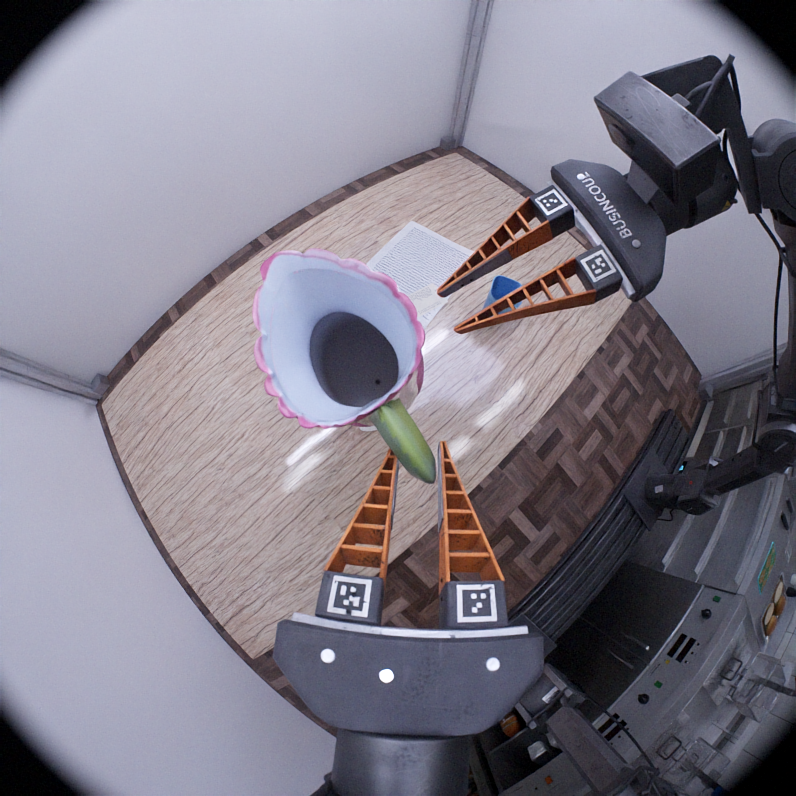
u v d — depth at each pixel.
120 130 0.195
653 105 0.060
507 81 0.453
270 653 0.420
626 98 0.068
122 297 0.440
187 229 0.460
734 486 0.247
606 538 0.459
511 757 0.639
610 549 0.457
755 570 0.452
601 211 0.138
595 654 0.804
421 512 0.502
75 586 0.214
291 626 0.092
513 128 0.574
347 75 0.374
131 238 0.367
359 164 0.639
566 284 0.165
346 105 0.447
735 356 0.464
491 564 0.129
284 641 0.087
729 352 0.477
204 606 0.433
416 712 0.067
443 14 0.290
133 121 0.200
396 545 0.487
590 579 0.440
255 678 0.390
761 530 0.530
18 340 0.253
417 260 0.618
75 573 0.229
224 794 0.116
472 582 0.118
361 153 0.608
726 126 0.053
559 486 0.520
